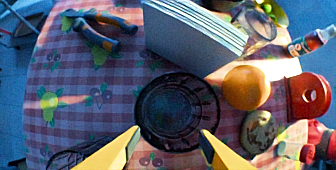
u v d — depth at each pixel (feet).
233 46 0.371
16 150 1.904
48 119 0.501
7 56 2.325
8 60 2.323
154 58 0.675
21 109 2.242
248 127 0.641
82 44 0.617
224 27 0.379
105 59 0.626
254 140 0.622
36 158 0.429
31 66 0.525
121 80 0.620
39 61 0.544
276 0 4.189
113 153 0.173
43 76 0.536
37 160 0.427
